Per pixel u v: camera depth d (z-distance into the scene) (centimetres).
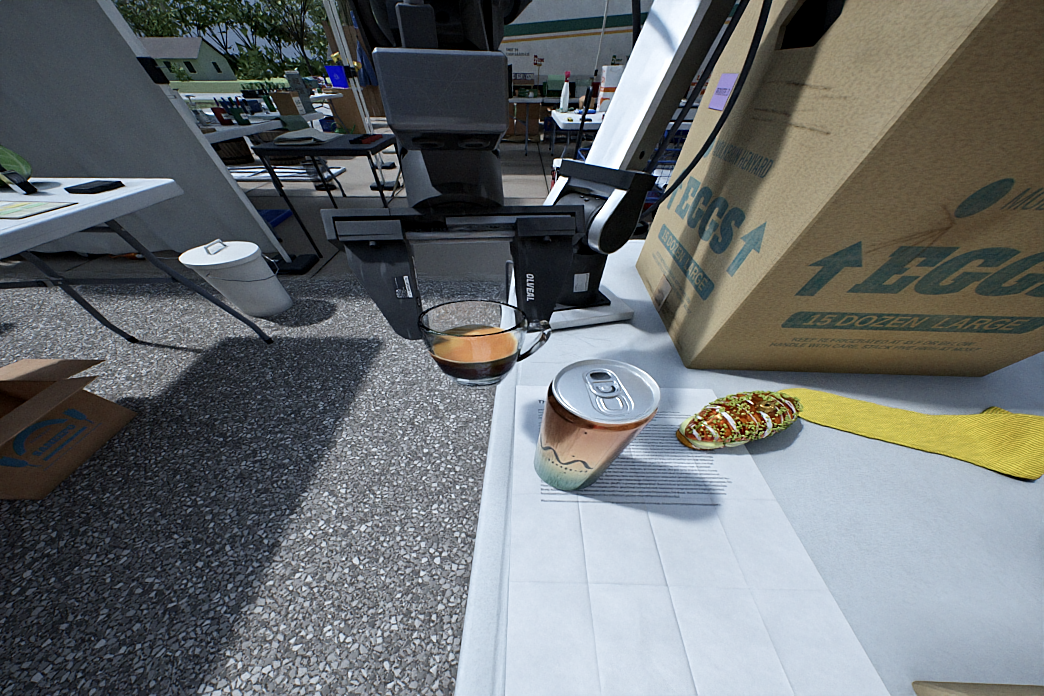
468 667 18.4
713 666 18.4
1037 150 17.6
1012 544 23.2
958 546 23.1
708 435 26.7
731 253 29.8
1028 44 14.3
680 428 29.2
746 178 28.3
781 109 24.7
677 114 220.0
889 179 19.2
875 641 19.2
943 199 20.0
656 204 35.0
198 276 198.3
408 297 19.1
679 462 28.0
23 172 92.9
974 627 19.7
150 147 154.3
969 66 15.0
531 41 559.6
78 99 137.4
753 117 27.8
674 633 19.4
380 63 9.9
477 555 22.7
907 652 18.9
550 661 18.5
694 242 36.6
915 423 30.9
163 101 138.5
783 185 24.0
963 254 23.2
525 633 19.4
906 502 25.5
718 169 32.7
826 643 19.1
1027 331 29.6
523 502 25.4
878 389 34.6
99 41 122.1
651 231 49.9
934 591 21.1
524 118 554.8
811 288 26.4
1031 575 21.8
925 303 27.2
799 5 24.0
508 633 19.4
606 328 42.8
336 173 390.5
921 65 15.8
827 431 30.5
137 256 214.1
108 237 191.8
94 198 86.3
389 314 19.2
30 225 71.6
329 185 353.4
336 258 217.8
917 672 18.2
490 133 11.7
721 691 17.6
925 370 35.4
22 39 122.0
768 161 25.7
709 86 35.3
